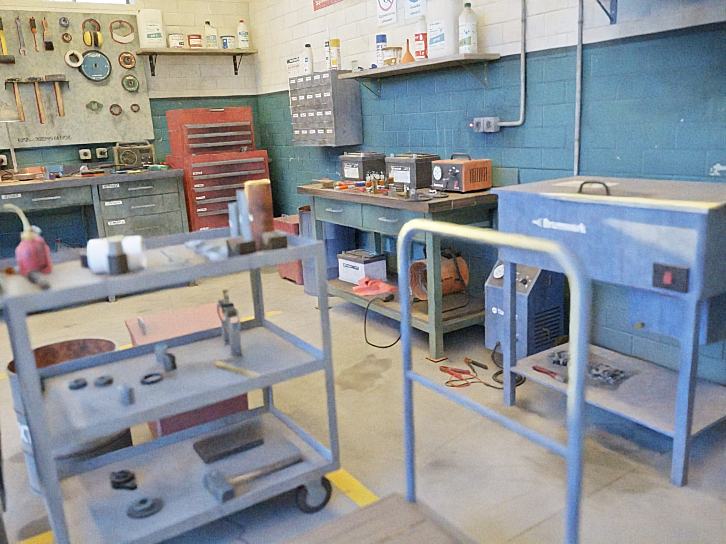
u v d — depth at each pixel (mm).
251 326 2185
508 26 2970
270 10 4974
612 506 1877
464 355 3111
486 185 3076
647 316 2114
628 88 2512
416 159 3283
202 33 5129
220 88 5292
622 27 2486
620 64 2521
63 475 1920
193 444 2041
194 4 5055
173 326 2290
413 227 1438
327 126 4121
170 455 2021
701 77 2264
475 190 3132
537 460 2146
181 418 2220
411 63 3250
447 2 3057
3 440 2511
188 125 4793
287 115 5060
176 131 4873
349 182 3811
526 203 2244
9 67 4405
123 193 4389
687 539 1717
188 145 4853
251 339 2071
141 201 4466
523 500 1931
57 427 1526
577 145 2740
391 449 2272
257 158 5014
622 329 2743
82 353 2317
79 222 4867
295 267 4584
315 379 2927
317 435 2404
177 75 5080
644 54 2428
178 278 1510
